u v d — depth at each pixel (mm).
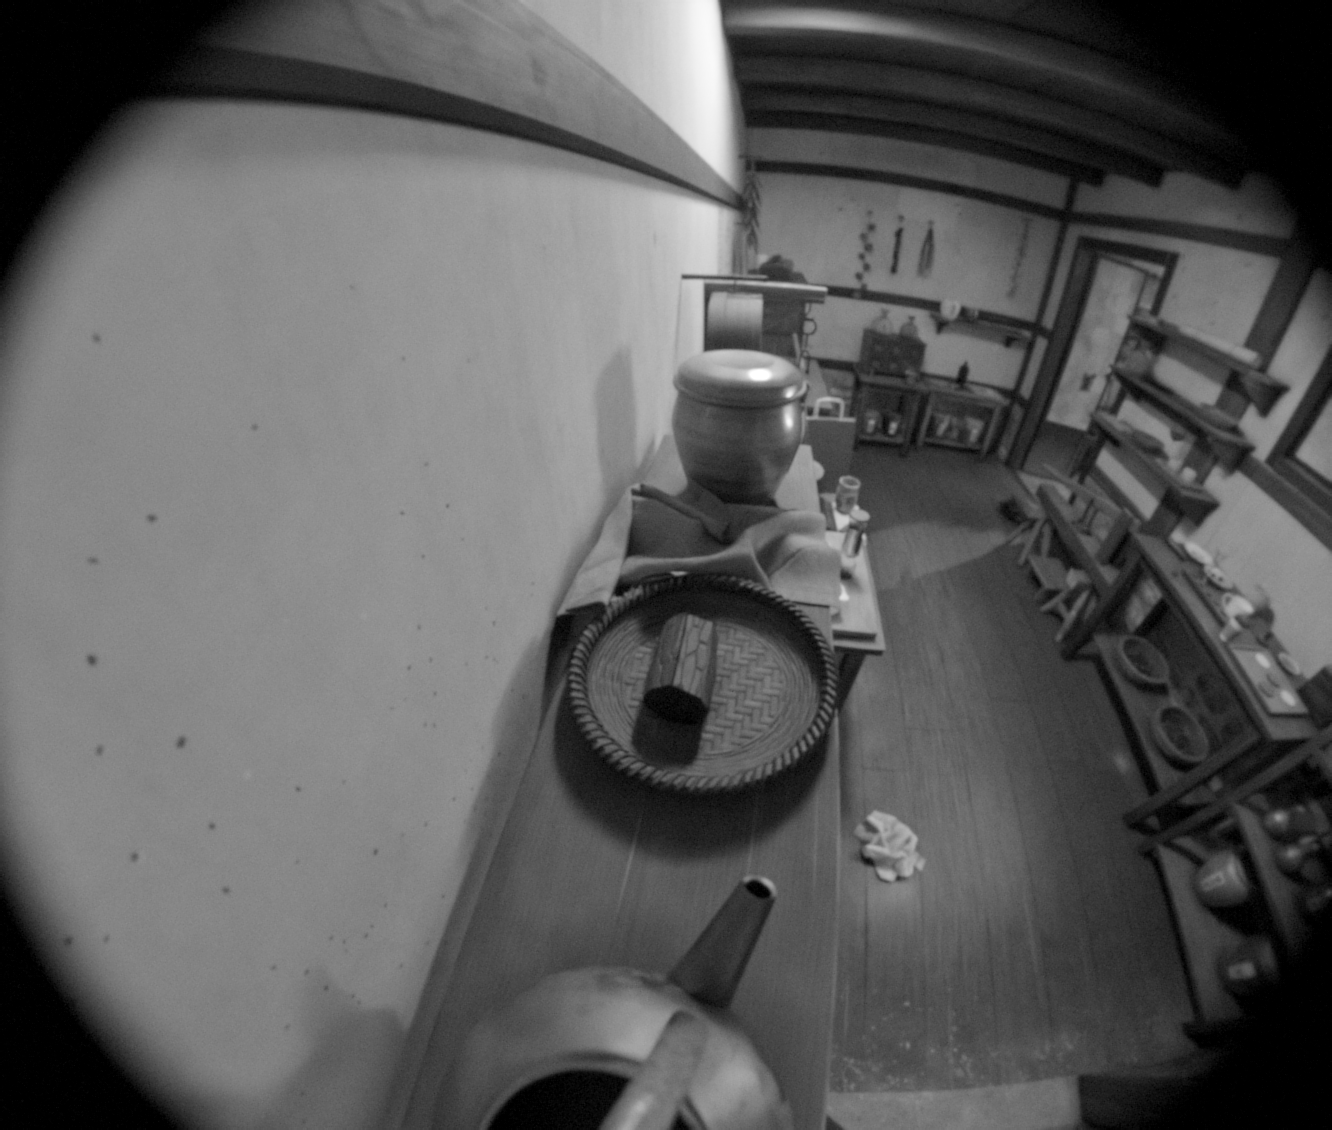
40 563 60
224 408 107
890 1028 1026
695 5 581
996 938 1175
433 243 183
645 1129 69
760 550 497
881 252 2925
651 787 329
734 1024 164
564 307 347
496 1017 158
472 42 138
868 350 3203
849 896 1365
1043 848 1377
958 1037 967
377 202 142
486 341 250
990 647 2135
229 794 116
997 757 1692
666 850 294
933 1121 795
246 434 117
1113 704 1802
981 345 3204
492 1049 140
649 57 409
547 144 259
